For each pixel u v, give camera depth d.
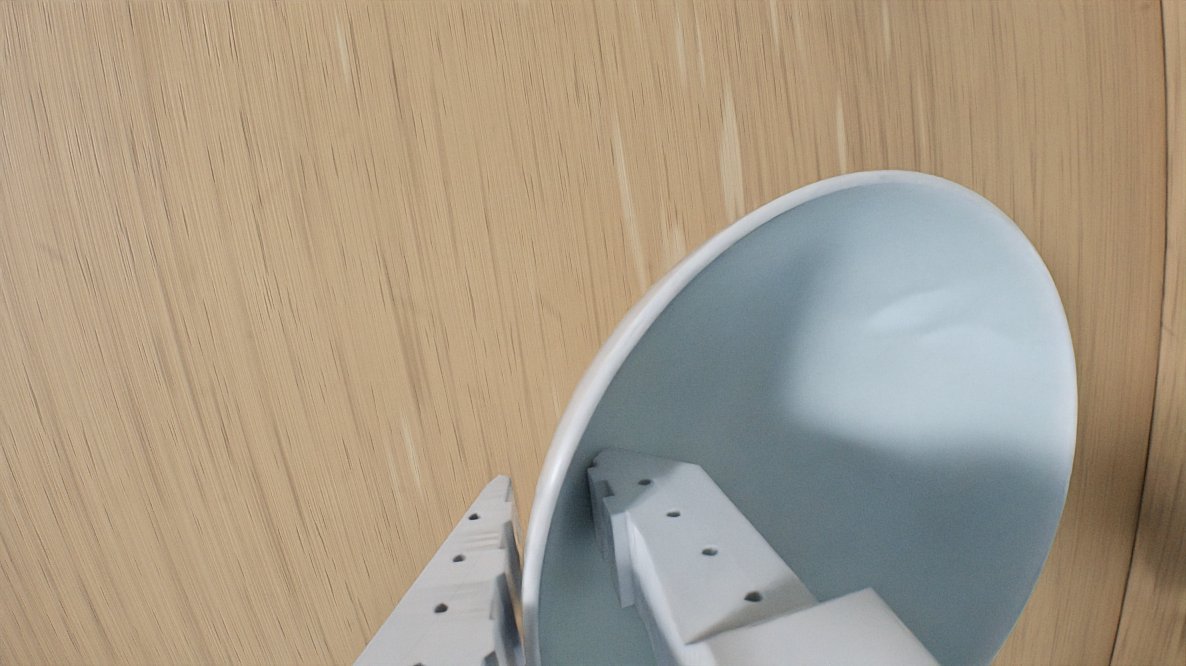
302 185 0.109
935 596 0.134
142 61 0.096
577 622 0.105
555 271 0.129
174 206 0.102
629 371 0.105
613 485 0.099
